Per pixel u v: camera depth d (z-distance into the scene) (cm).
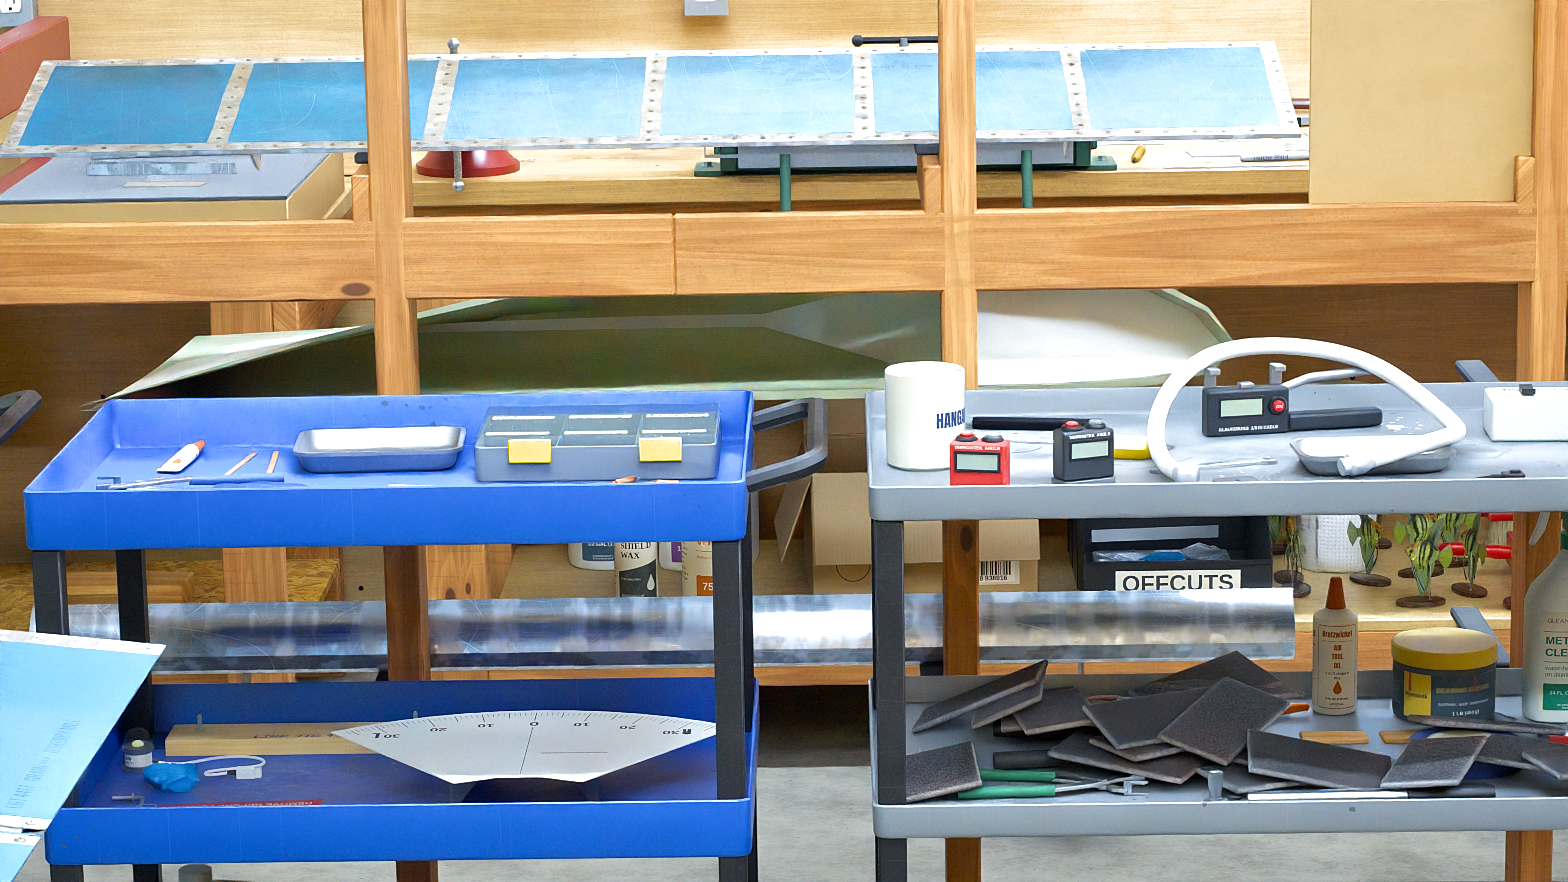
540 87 441.9
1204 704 399.9
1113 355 438.6
